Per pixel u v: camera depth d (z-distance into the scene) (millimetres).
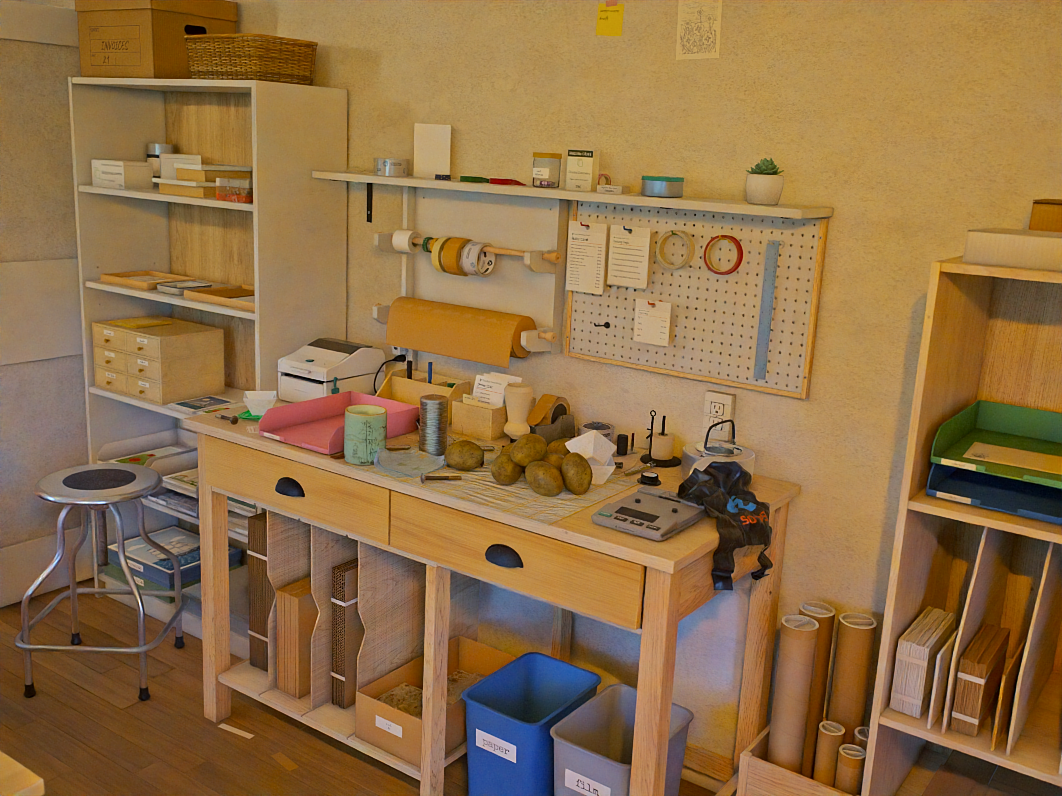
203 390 3565
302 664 2900
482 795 2587
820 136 2398
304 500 2641
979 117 2202
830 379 2476
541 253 2746
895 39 2272
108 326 3542
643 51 2618
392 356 3279
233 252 3608
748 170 2373
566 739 2482
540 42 2786
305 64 3122
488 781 2565
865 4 2297
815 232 2417
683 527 2193
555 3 2741
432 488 2381
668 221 2628
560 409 2804
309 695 2933
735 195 2539
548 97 2799
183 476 3569
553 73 2778
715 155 2552
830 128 2382
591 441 2415
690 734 2865
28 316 3585
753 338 2547
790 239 2454
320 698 2877
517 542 2263
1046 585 1965
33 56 3461
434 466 2527
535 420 2743
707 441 2480
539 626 3112
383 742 2682
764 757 2516
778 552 2559
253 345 3627
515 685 2750
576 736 2520
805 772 2529
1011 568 2295
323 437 2719
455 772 2868
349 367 3035
